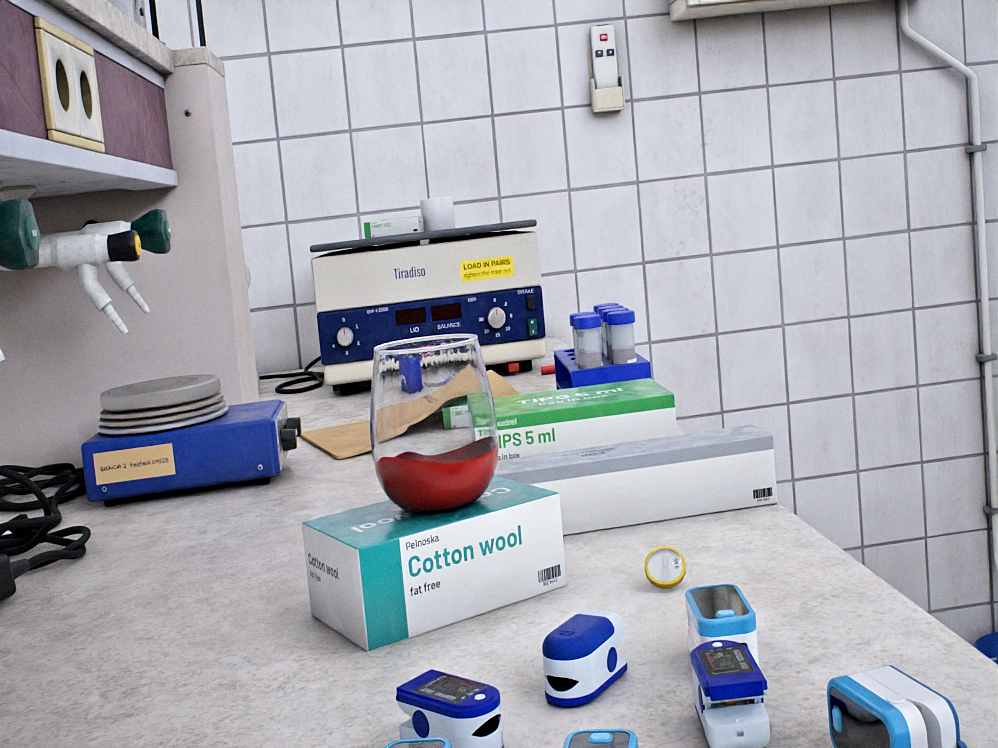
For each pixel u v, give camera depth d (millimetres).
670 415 1141
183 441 1231
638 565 832
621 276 2393
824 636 665
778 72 2393
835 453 2472
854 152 2424
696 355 2423
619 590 784
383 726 613
